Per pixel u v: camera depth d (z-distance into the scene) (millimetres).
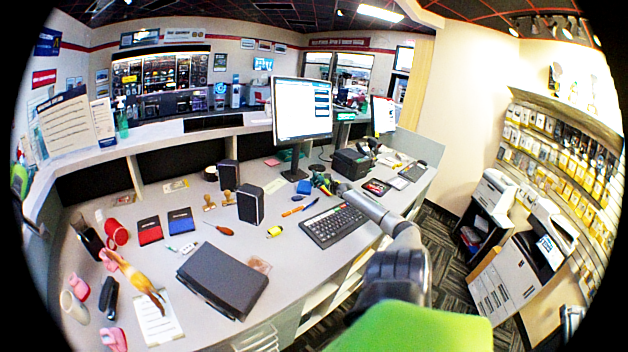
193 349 236
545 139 944
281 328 516
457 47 1818
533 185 1016
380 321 122
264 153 1252
